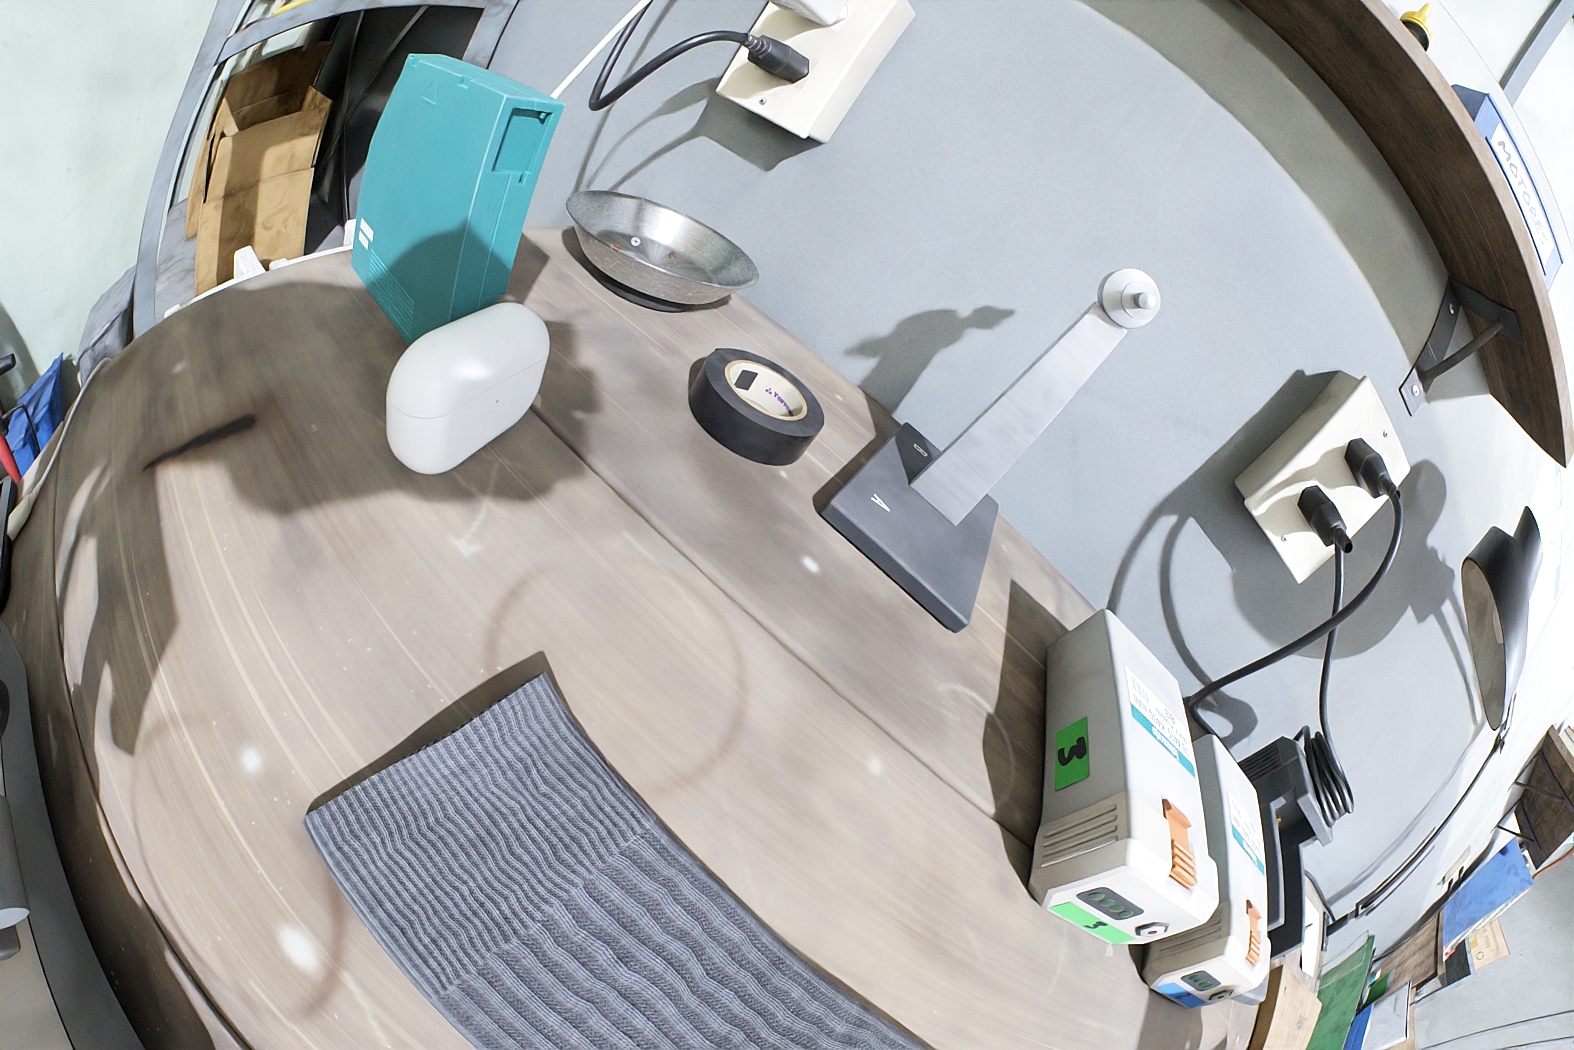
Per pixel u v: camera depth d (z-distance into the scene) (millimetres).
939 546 234
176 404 84
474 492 139
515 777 96
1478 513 112
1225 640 295
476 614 118
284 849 59
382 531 115
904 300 307
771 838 122
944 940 122
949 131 243
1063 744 180
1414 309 122
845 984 102
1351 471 181
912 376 328
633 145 329
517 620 124
